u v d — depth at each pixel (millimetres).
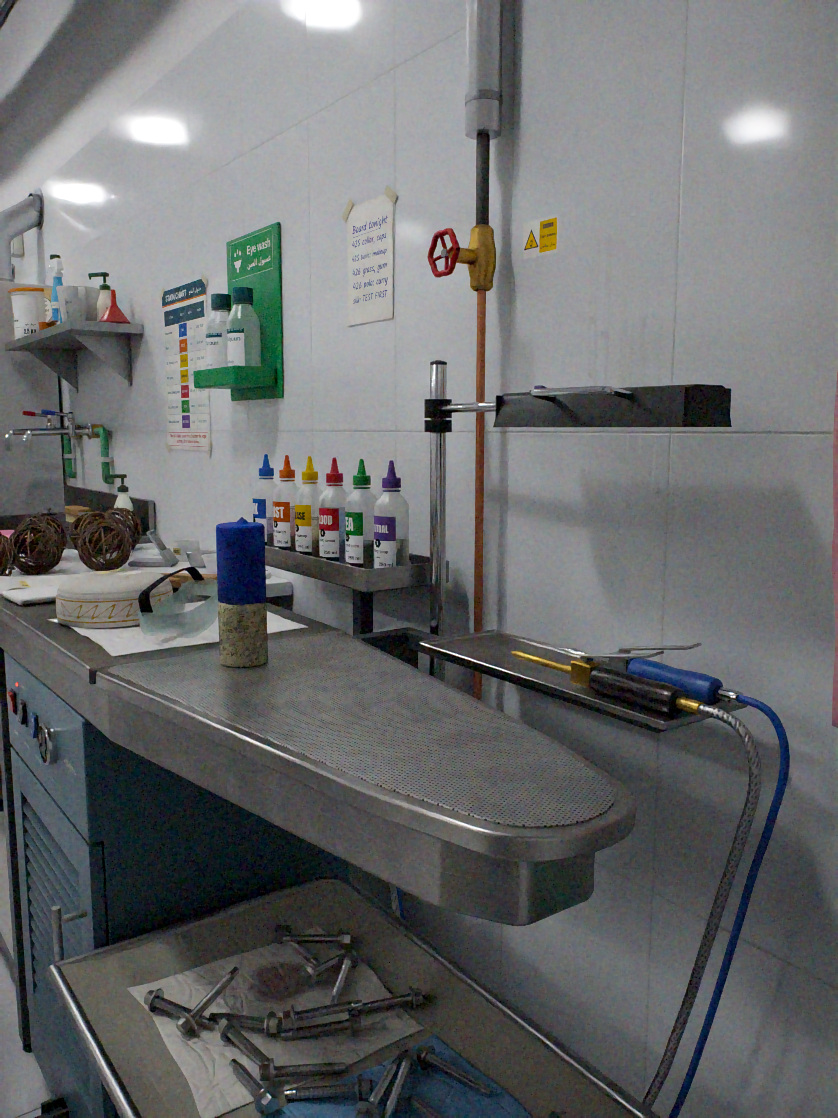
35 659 1358
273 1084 986
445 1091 977
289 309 1869
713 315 1044
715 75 1017
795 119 944
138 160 2504
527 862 676
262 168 1915
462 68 1366
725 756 1081
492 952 1486
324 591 1846
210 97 2094
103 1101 1249
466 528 1450
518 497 1343
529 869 677
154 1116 917
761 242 987
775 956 1047
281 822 849
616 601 1202
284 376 1911
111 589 1296
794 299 961
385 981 1173
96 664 1102
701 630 1094
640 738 1187
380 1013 1107
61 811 1311
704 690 995
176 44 2247
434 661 1405
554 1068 985
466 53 1266
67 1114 1445
